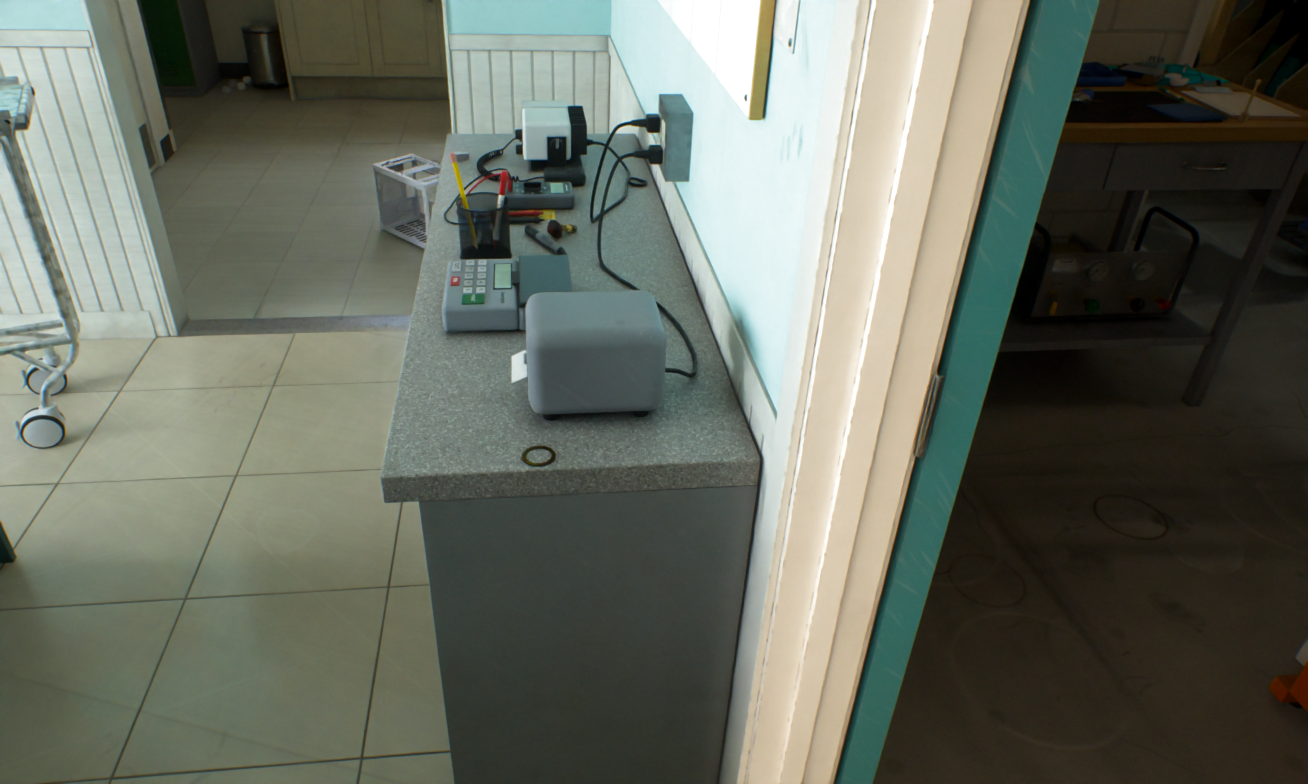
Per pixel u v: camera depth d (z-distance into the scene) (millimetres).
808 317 847
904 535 1005
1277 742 1827
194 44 5426
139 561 2158
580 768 1357
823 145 787
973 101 741
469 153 1993
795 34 889
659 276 1491
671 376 1226
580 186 1839
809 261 838
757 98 999
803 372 879
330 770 1707
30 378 2680
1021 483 2526
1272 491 2531
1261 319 3435
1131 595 2168
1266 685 1950
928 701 1886
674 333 1328
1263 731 1849
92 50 2559
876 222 790
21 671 1876
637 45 2089
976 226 825
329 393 2800
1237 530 2384
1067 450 2668
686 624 1212
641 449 1082
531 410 1145
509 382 1200
